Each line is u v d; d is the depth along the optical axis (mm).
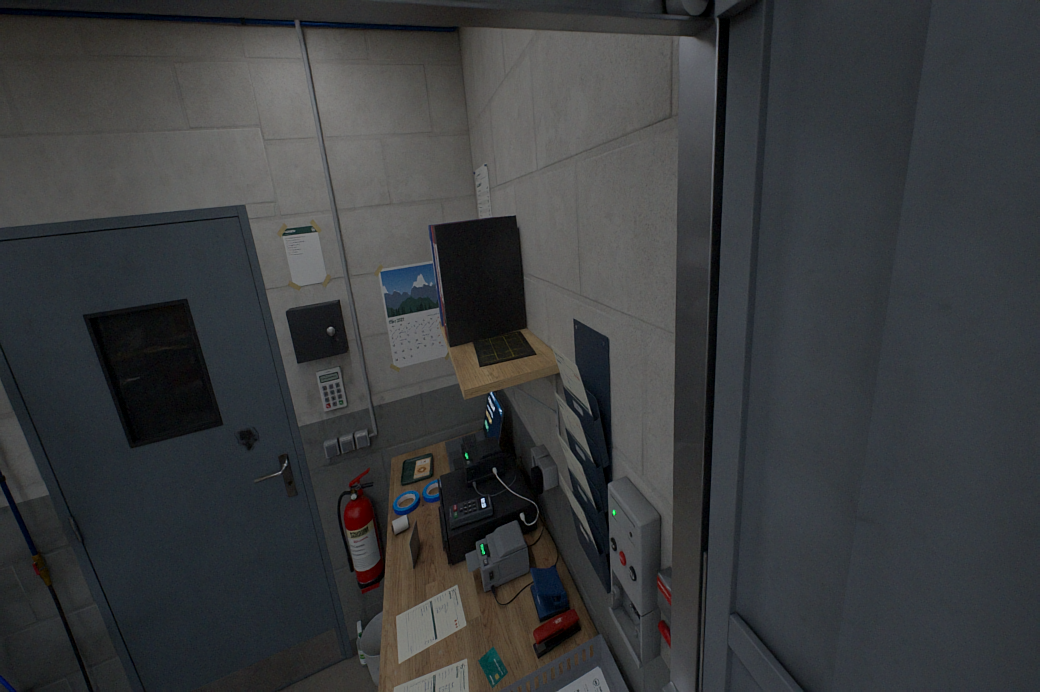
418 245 1887
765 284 383
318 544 1987
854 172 299
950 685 286
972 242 242
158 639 1792
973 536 261
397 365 1959
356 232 1774
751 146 358
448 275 1194
